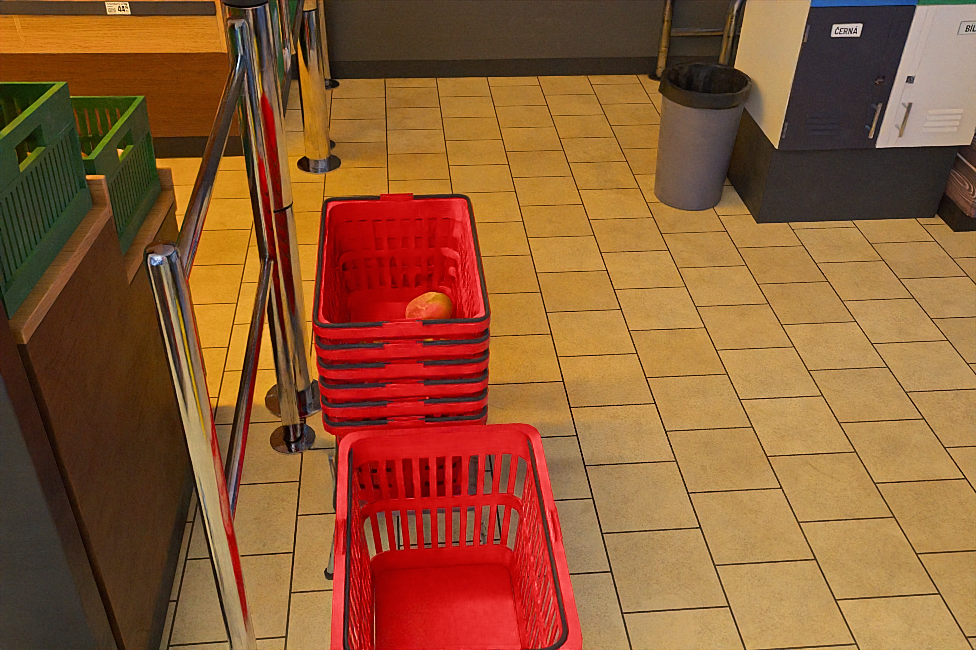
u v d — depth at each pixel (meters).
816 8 2.728
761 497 2.187
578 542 2.066
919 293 2.879
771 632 1.895
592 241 3.078
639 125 3.802
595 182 3.405
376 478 1.894
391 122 3.769
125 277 1.651
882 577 2.013
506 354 2.591
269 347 2.591
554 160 3.537
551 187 3.367
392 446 1.733
